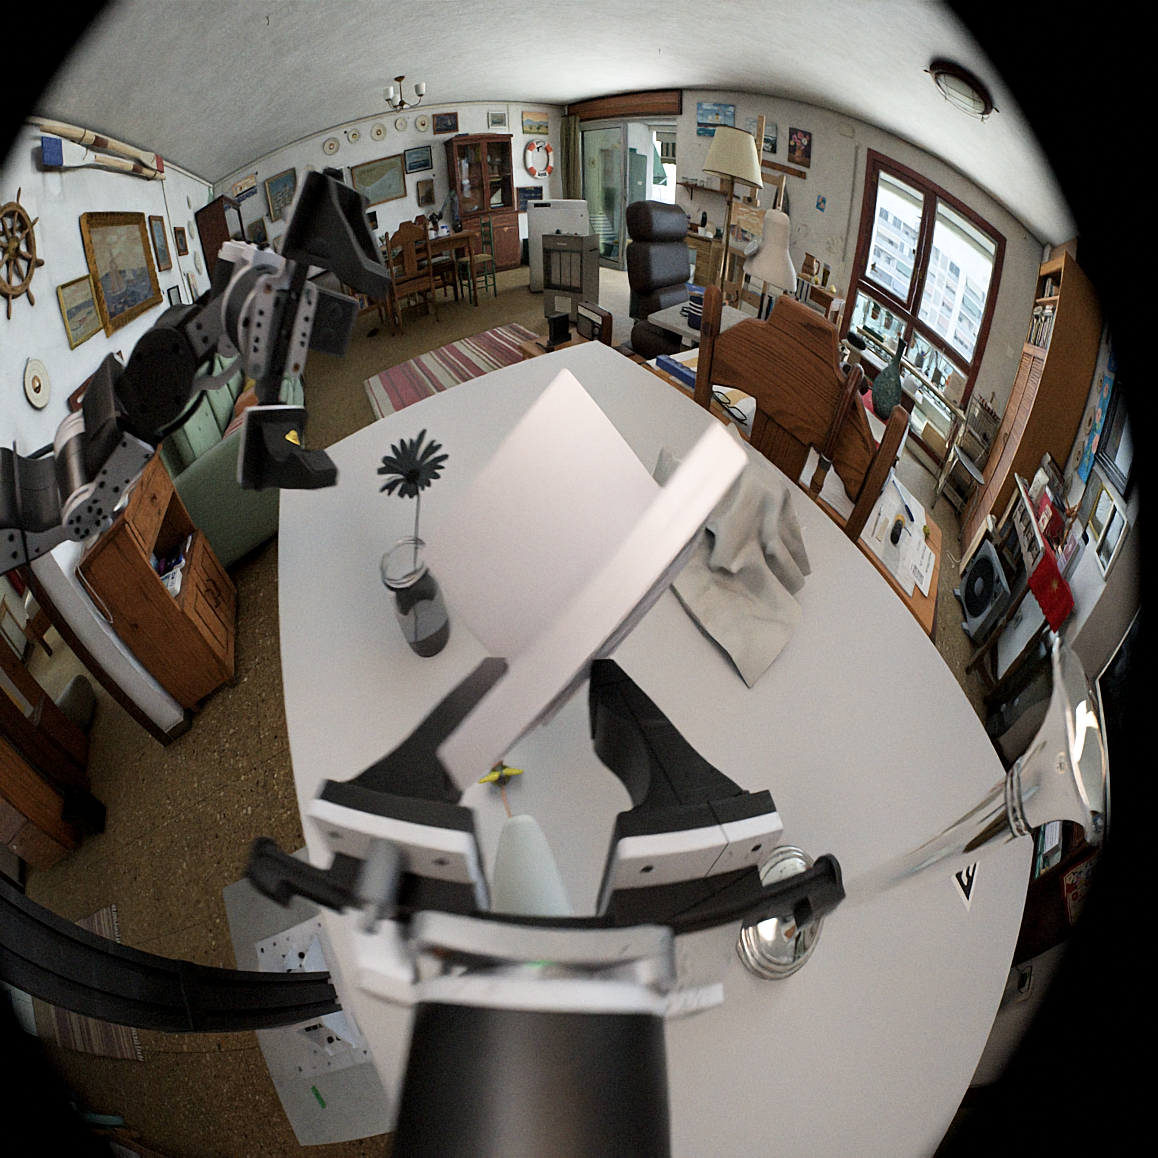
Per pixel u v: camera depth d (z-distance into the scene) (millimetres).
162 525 1035
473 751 82
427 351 3039
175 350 155
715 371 676
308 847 231
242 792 970
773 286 2913
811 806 220
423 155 3635
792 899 61
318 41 933
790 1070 101
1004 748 524
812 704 270
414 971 61
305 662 333
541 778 266
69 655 1273
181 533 1118
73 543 540
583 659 76
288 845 889
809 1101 76
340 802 74
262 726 1124
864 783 215
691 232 3063
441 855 69
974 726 189
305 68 1175
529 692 79
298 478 170
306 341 195
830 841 198
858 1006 107
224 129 1268
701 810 71
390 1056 145
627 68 2190
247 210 2722
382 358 3097
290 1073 257
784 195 2191
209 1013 140
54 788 515
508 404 592
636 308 3074
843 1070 78
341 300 234
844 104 990
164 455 1107
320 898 71
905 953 109
